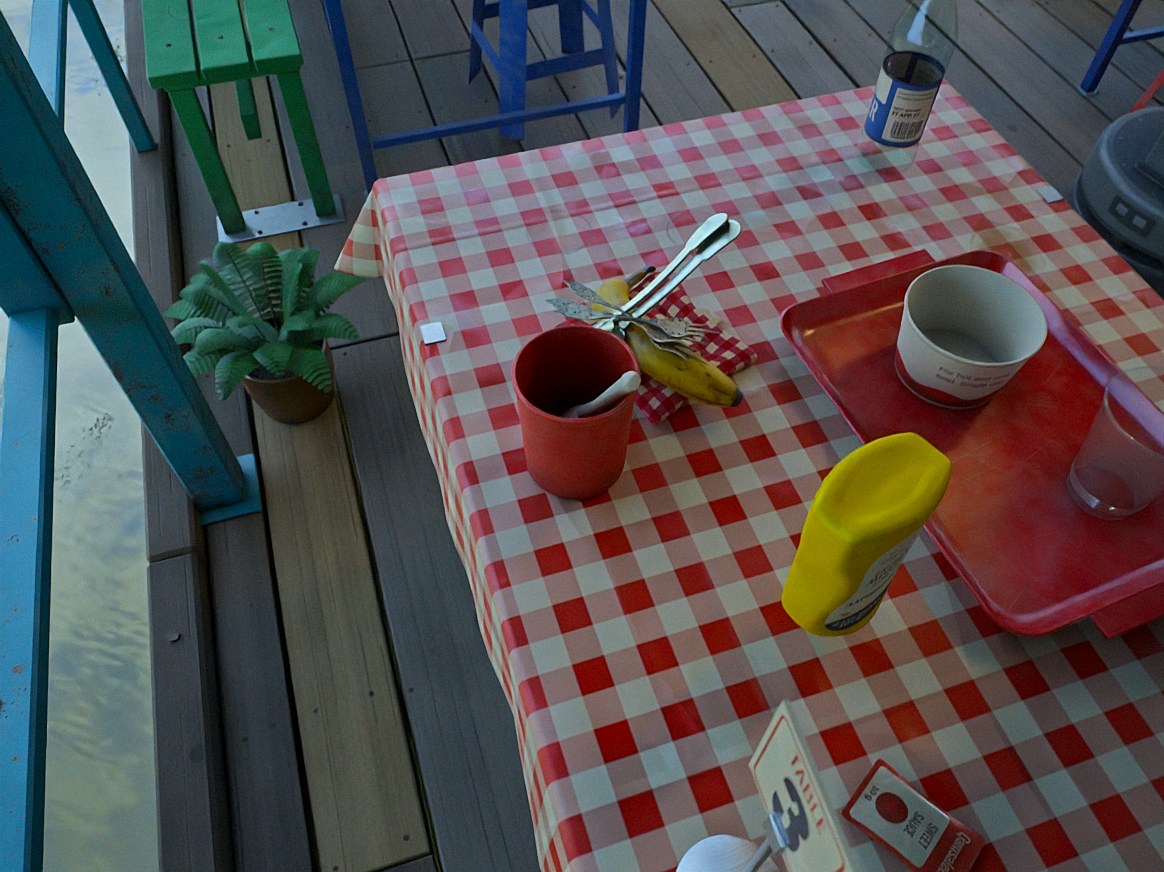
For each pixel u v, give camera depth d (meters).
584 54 2.148
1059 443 0.773
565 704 0.636
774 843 0.425
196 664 1.369
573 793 0.600
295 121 1.858
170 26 1.724
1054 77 2.443
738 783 0.605
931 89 0.914
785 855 0.420
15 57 0.955
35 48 1.501
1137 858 0.580
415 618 1.475
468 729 1.366
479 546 0.718
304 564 1.529
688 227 0.942
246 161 2.186
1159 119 1.959
